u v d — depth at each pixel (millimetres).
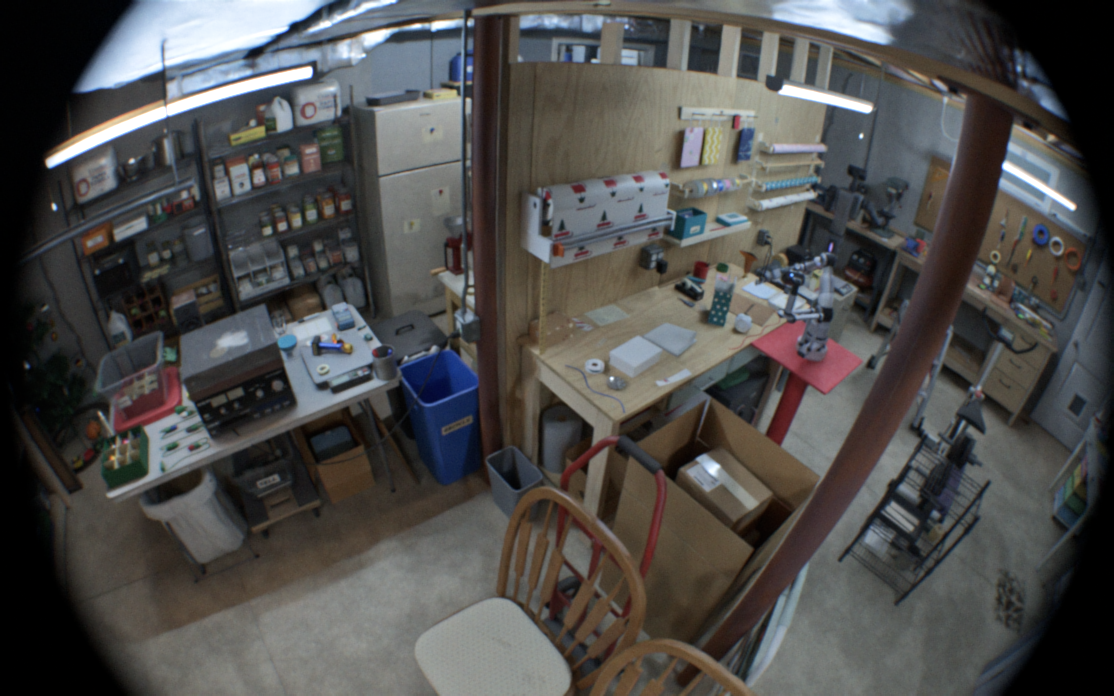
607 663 1240
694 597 1550
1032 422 3089
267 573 1949
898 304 4085
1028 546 2039
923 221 3748
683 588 1585
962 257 571
